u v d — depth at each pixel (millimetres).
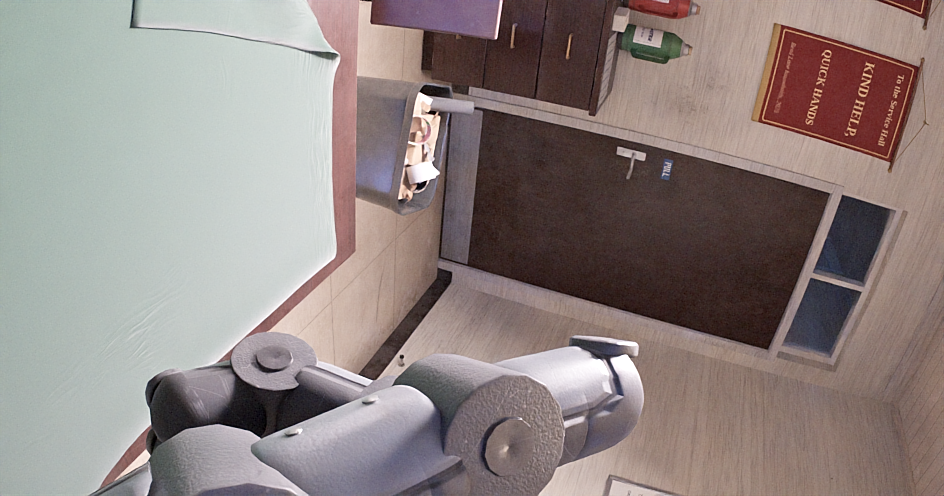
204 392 92
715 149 2867
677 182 3015
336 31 735
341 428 67
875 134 2511
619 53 2835
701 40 2665
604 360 86
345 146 838
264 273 723
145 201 506
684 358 3351
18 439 397
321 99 745
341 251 907
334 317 2603
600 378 84
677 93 2818
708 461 2681
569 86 2519
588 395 82
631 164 2996
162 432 89
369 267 2826
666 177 3024
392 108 1661
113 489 56
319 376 101
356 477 63
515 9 2452
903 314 2821
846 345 3061
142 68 460
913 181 2530
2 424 379
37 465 420
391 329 3297
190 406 90
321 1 685
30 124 366
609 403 83
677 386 3140
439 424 70
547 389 76
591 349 89
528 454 74
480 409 71
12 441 391
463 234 3618
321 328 2511
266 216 698
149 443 104
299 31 652
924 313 2766
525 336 3413
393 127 1668
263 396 97
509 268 3609
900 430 2841
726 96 2735
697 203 3023
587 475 2581
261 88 626
